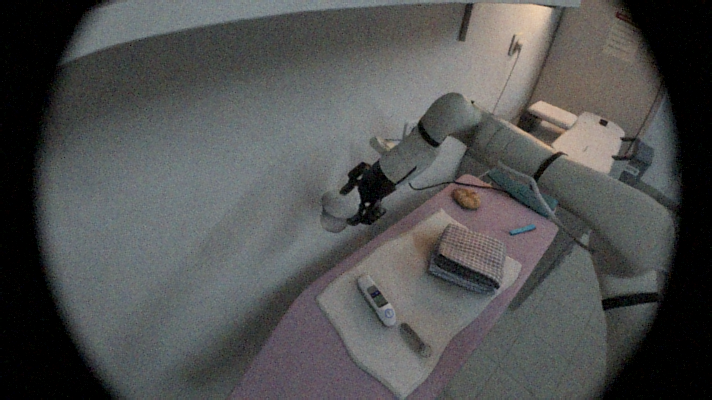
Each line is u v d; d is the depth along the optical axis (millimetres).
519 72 1245
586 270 1778
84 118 313
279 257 752
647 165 2087
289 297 901
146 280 501
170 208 466
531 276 1273
